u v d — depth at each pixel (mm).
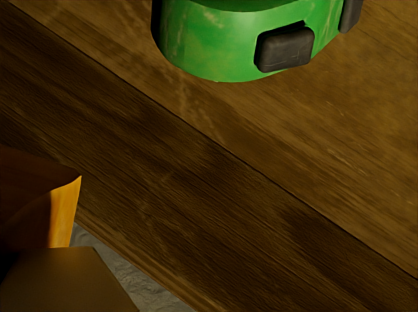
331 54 440
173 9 381
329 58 442
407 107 432
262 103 479
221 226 475
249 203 488
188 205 479
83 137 492
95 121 500
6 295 87
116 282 89
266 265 466
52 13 529
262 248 472
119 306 83
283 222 485
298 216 490
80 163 480
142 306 459
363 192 473
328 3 392
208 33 378
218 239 470
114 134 498
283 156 490
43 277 91
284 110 473
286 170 494
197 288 449
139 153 493
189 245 463
